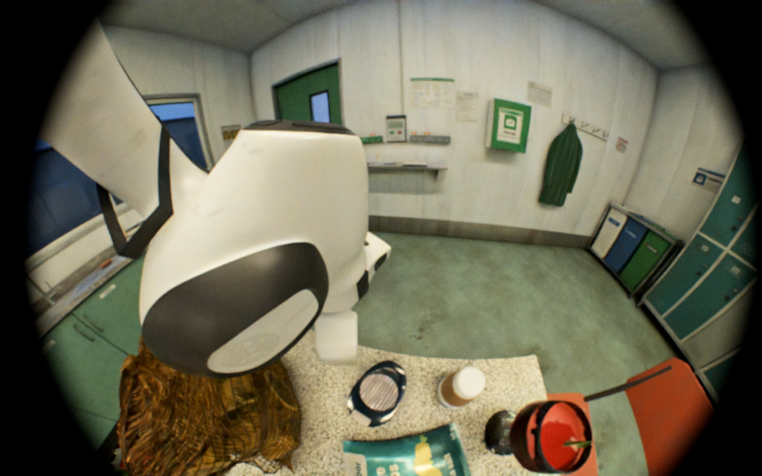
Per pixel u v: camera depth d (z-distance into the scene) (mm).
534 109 970
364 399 186
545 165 1221
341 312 190
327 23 811
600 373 382
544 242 1680
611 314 664
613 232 1019
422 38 857
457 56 902
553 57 600
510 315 992
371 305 1193
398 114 1336
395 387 214
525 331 851
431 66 1011
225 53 692
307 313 80
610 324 603
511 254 1609
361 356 280
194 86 596
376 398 197
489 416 156
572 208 1335
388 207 1923
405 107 1286
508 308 1048
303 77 1232
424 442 125
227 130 1170
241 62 931
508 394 179
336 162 68
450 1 566
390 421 172
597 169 984
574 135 877
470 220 1791
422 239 1952
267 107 1411
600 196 1109
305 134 53
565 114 855
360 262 146
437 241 1904
